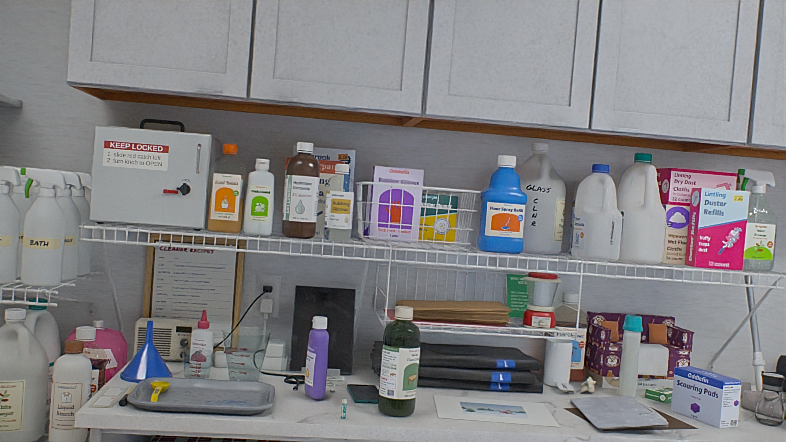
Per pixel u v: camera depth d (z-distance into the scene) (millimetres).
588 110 1907
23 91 2077
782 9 1959
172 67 1802
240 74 1814
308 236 1903
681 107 1939
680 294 2298
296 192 1887
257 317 2166
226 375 1946
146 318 2063
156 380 1780
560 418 1789
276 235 2012
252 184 1886
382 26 1851
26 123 2080
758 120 1956
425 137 2199
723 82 1949
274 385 1884
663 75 1931
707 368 2316
